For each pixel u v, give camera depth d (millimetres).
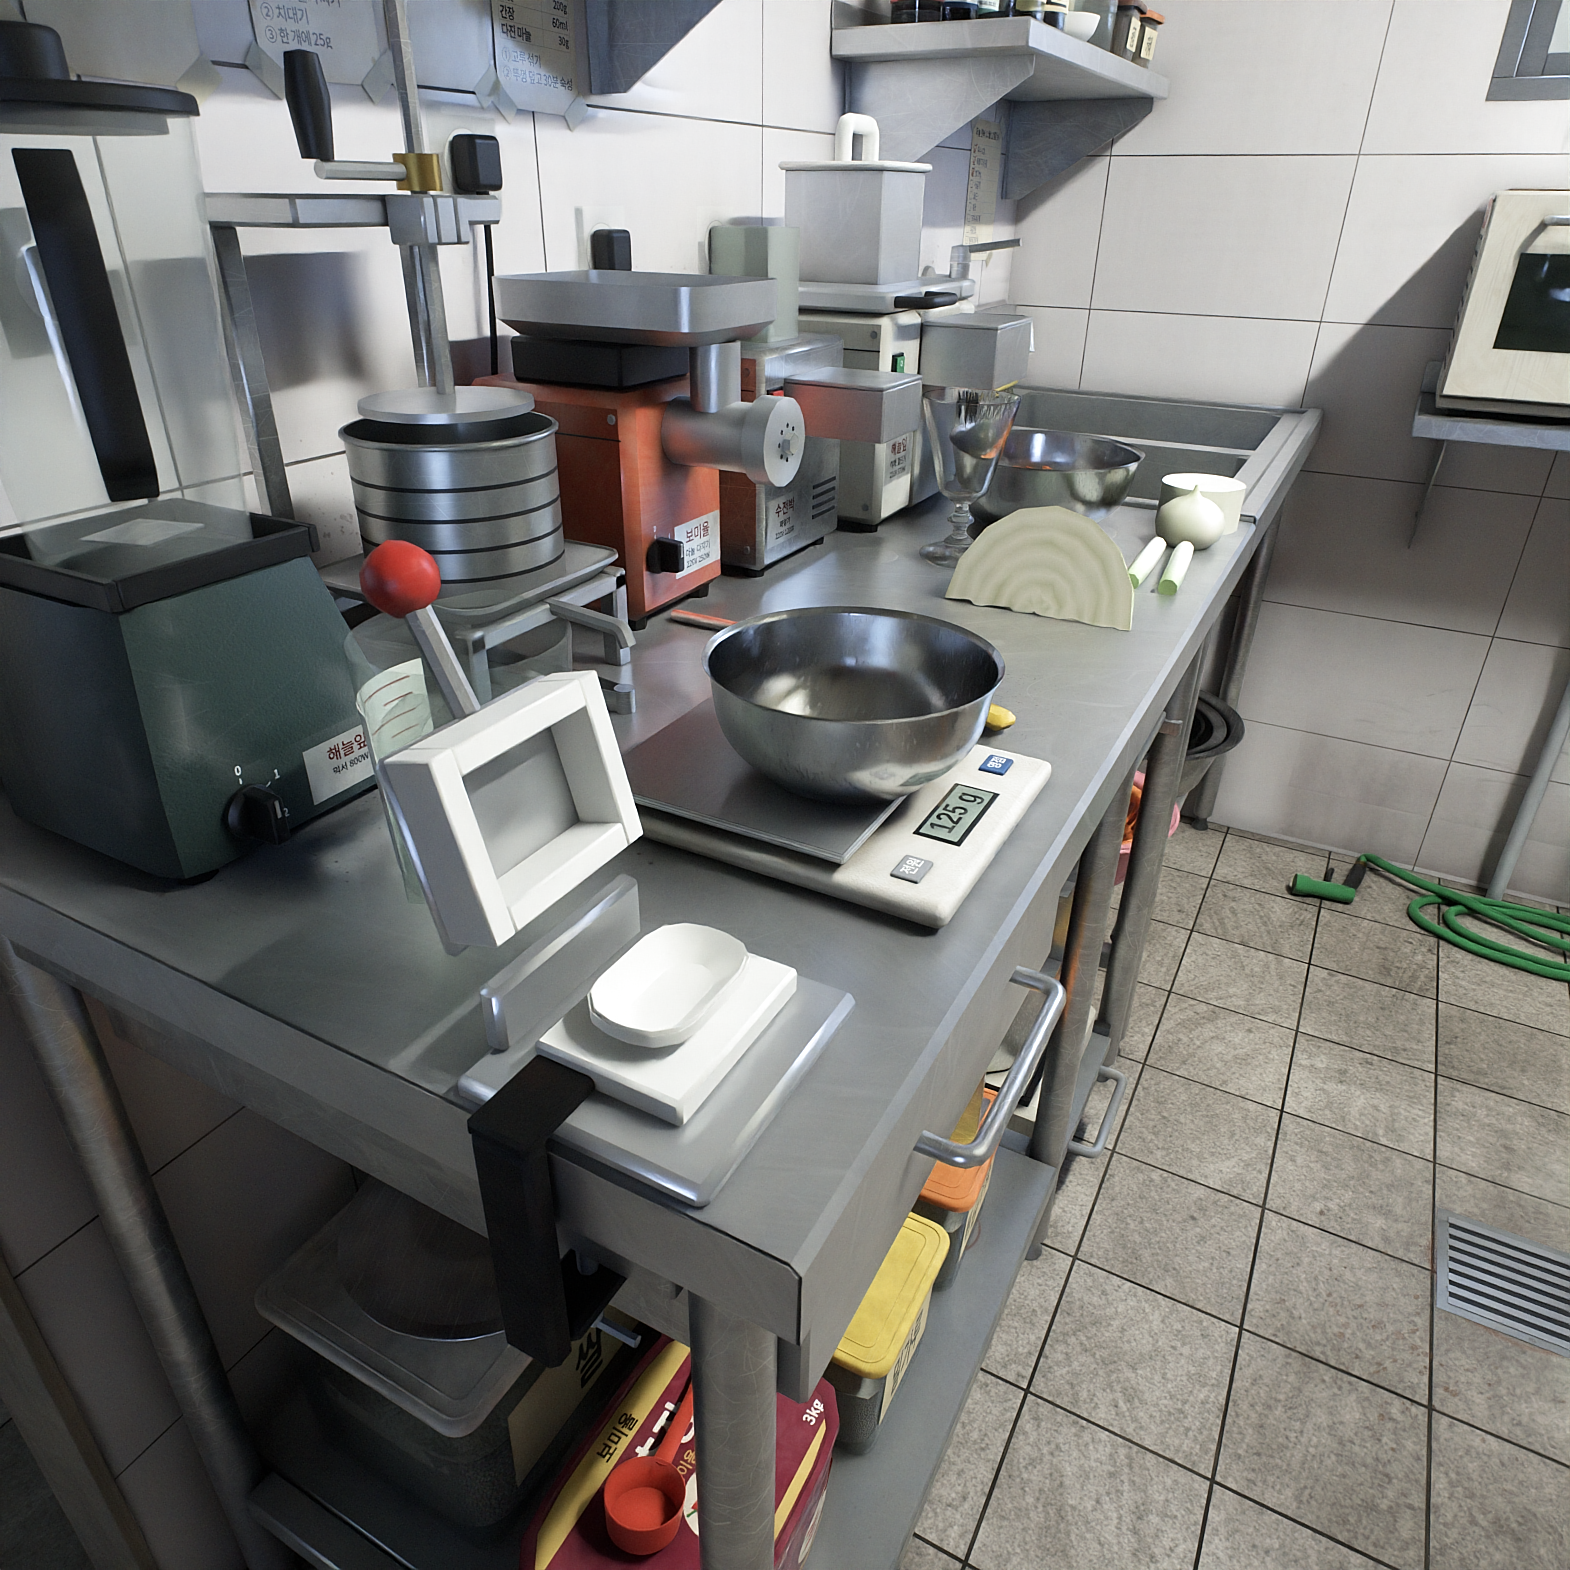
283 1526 917
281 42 719
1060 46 1309
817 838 571
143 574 524
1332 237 1805
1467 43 1626
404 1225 920
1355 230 1786
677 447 864
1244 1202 1447
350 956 525
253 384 698
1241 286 1897
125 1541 901
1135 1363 1245
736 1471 483
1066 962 1151
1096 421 2068
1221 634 2160
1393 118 1703
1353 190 1765
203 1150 883
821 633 685
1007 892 579
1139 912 1489
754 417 819
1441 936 1966
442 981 509
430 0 811
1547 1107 1605
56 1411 817
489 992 438
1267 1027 1756
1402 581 1966
